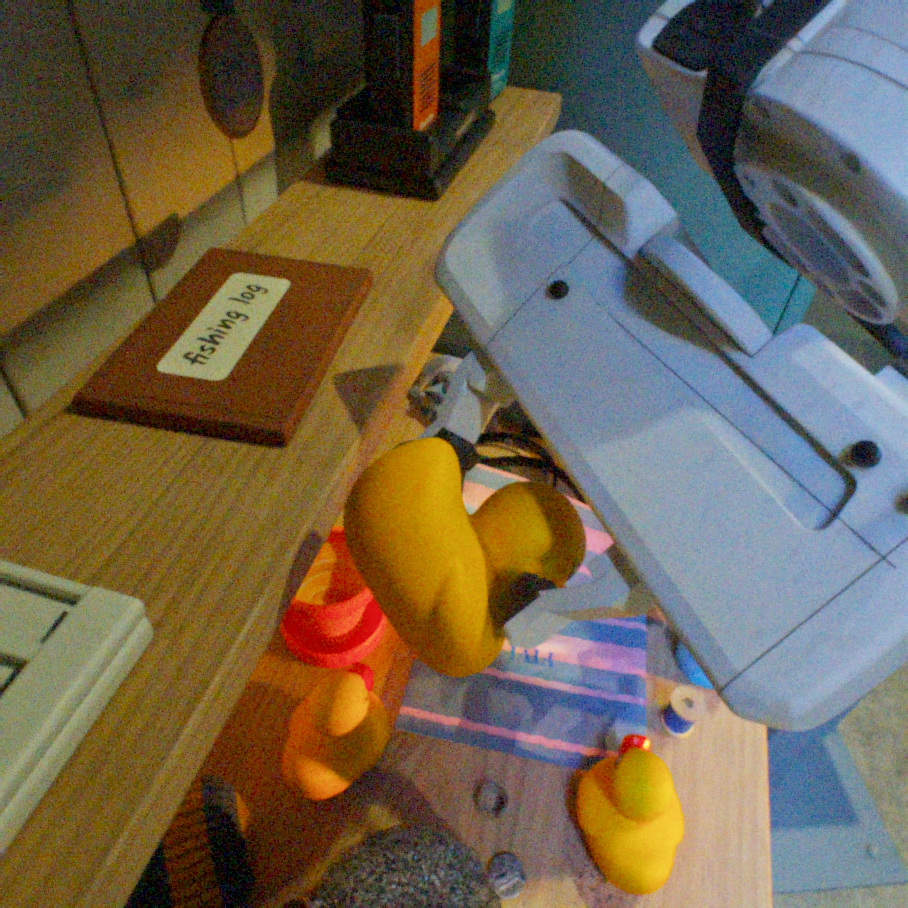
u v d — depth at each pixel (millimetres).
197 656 211
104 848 173
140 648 206
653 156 637
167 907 373
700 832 473
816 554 155
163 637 215
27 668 184
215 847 390
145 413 278
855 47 160
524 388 221
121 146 322
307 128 494
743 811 484
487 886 367
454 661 220
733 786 496
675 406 187
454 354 853
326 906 352
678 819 446
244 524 248
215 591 228
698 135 200
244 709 517
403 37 395
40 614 205
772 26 177
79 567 231
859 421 158
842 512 155
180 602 224
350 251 393
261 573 234
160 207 358
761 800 490
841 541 153
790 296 692
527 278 235
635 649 568
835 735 1412
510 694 535
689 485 178
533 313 228
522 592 208
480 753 503
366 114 455
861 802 1320
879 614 144
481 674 546
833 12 171
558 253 234
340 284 350
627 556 183
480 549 222
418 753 501
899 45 154
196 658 210
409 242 404
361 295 349
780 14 177
